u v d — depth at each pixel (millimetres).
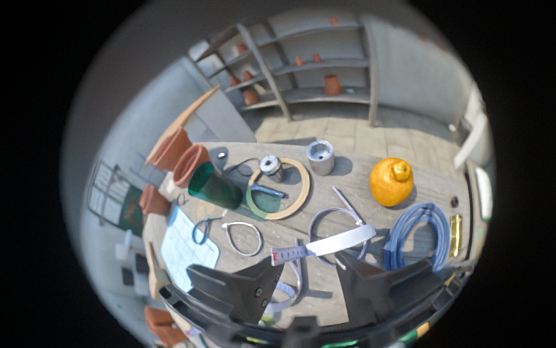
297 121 1619
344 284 58
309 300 118
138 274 992
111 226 829
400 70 623
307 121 1544
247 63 1471
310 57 1116
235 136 1207
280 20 712
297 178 237
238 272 59
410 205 123
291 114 1765
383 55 615
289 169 255
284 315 111
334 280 124
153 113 1556
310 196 209
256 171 275
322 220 180
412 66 456
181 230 288
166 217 366
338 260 78
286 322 102
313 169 217
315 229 177
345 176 201
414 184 133
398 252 94
